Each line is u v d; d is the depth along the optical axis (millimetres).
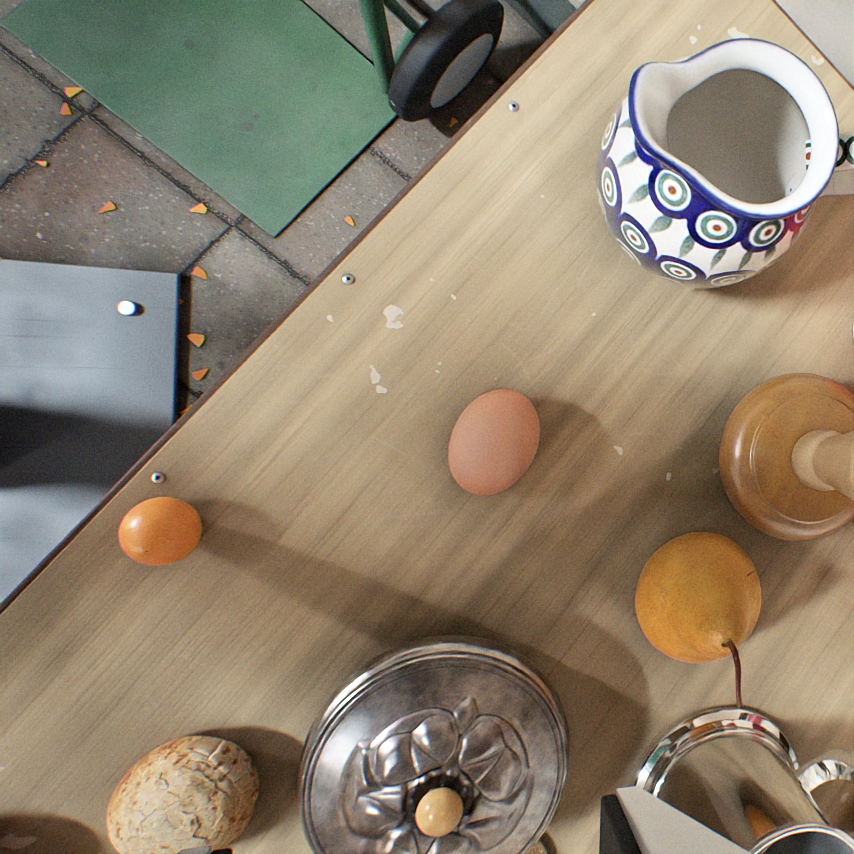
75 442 951
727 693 477
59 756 360
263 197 1027
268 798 390
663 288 459
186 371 1004
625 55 449
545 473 436
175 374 988
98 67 962
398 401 409
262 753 389
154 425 980
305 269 1051
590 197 443
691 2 463
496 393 398
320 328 395
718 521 473
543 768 378
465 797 351
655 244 383
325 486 397
